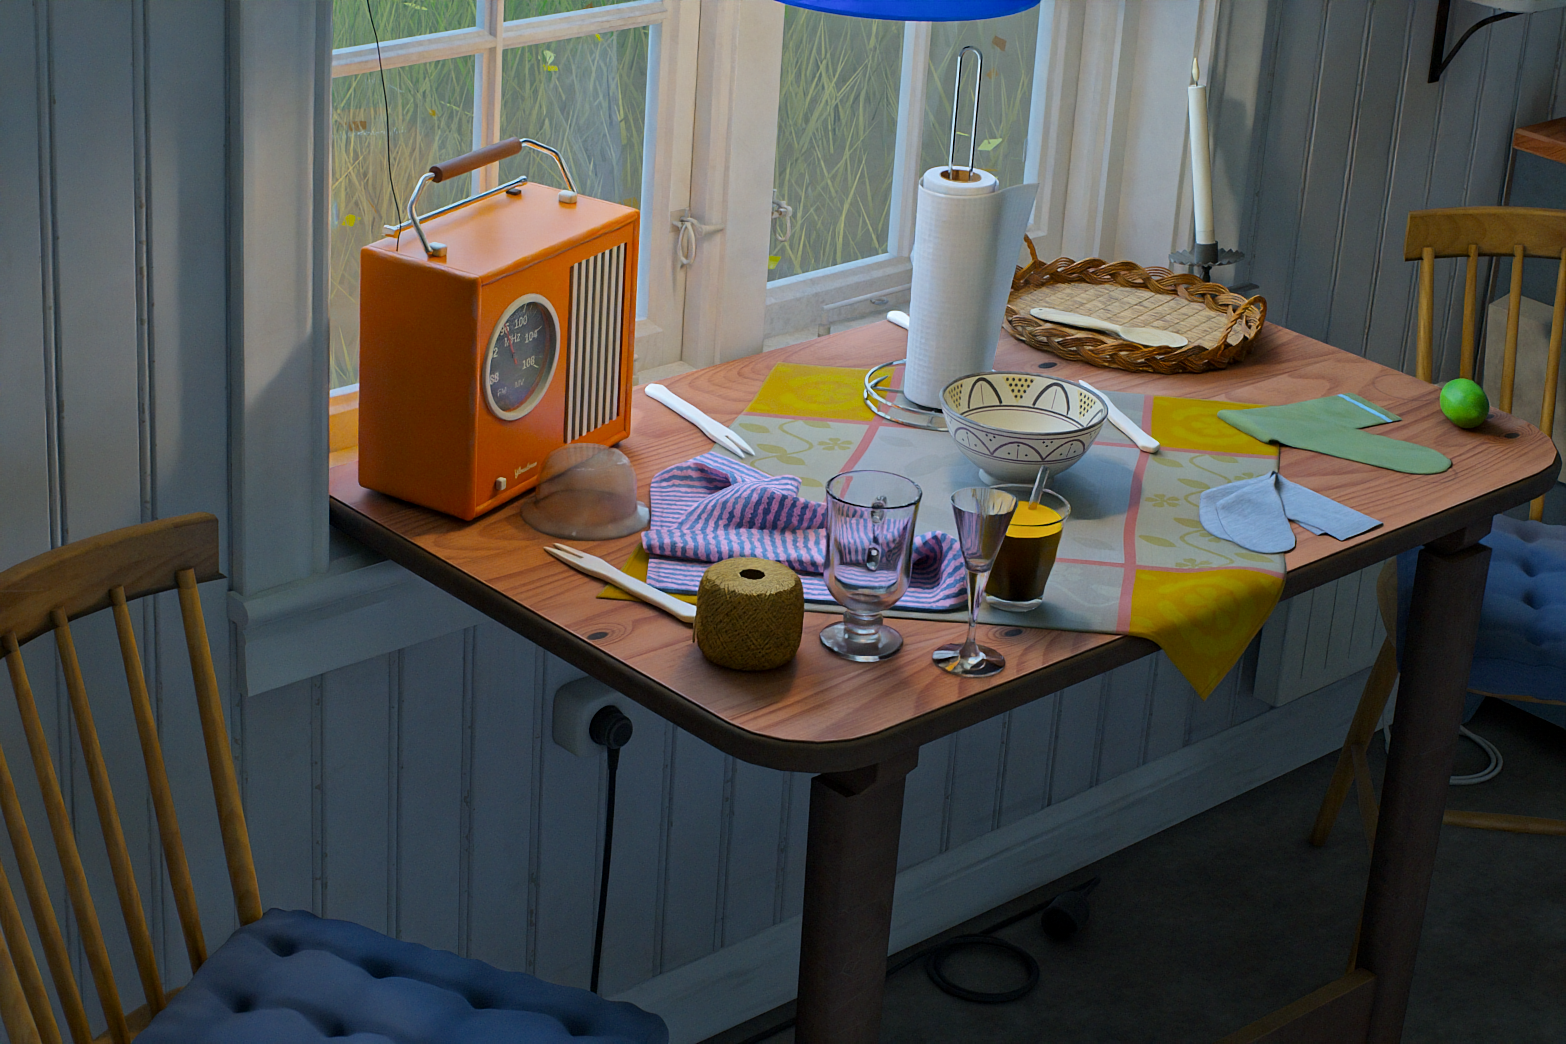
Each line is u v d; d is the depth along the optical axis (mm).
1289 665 3784
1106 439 2980
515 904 3054
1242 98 3420
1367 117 3634
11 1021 2258
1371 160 3670
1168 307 3344
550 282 2695
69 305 2442
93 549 2404
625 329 2828
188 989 2431
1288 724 3952
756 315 3138
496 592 2572
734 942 3319
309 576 2698
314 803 2818
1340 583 3801
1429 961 3568
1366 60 3594
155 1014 2479
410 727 2868
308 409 2634
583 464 2834
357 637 2763
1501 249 3532
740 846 3271
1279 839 3819
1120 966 3516
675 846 3197
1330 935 3610
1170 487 2878
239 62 2458
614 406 2846
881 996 2553
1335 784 3747
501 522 2700
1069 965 3511
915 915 3513
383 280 2640
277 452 2625
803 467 2861
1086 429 2787
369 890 2903
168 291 2505
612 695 2988
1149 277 3386
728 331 3118
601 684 2999
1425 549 2967
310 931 2510
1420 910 3138
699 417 2938
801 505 2683
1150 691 3722
